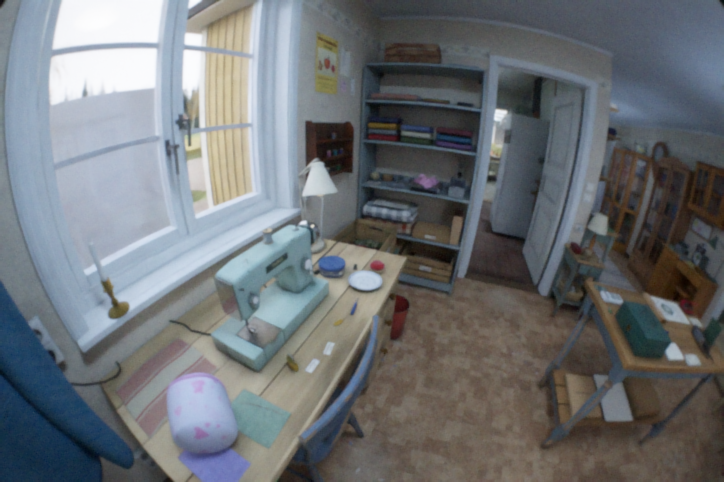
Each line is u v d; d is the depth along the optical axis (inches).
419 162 86.17
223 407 16.11
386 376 56.56
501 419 43.62
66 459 4.66
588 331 64.83
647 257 85.65
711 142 33.94
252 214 47.47
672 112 48.78
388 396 51.45
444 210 89.65
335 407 17.47
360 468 36.07
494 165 291.86
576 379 40.54
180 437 12.53
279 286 35.06
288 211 51.47
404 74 74.86
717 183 34.36
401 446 40.36
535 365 56.22
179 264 31.15
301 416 20.49
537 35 51.52
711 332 15.35
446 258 93.91
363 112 72.19
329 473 34.78
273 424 19.26
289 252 29.66
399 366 59.35
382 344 51.07
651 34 19.42
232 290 22.15
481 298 84.60
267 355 25.53
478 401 48.83
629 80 51.08
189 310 31.74
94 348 17.56
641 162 98.20
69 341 14.36
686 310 25.00
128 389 18.02
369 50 67.71
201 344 26.67
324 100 53.93
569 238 73.96
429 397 50.94
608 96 49.01
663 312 27.01
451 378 55.49
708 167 36.64
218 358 25.30
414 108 78.87
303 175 47.90
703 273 39.55
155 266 29.35
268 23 35.60
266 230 27.98
